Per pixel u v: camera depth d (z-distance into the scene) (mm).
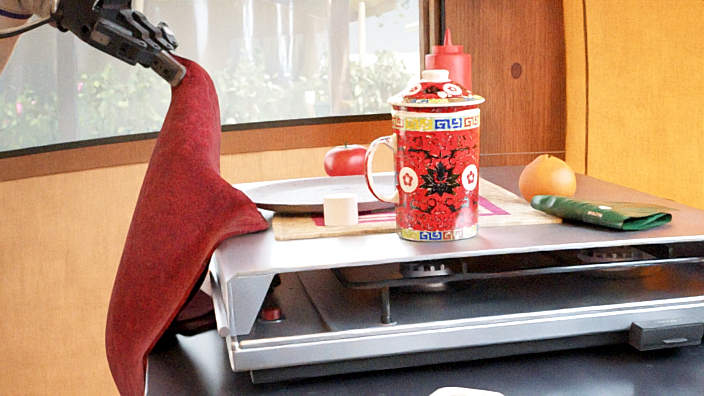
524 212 928
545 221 886
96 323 1566
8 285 1492
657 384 769
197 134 867
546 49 1387
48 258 1499
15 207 1459
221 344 896
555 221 888
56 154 1459
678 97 1247
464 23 1339
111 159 1493
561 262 845
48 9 862
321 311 814
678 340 811
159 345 896
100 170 1492
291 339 739
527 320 795
